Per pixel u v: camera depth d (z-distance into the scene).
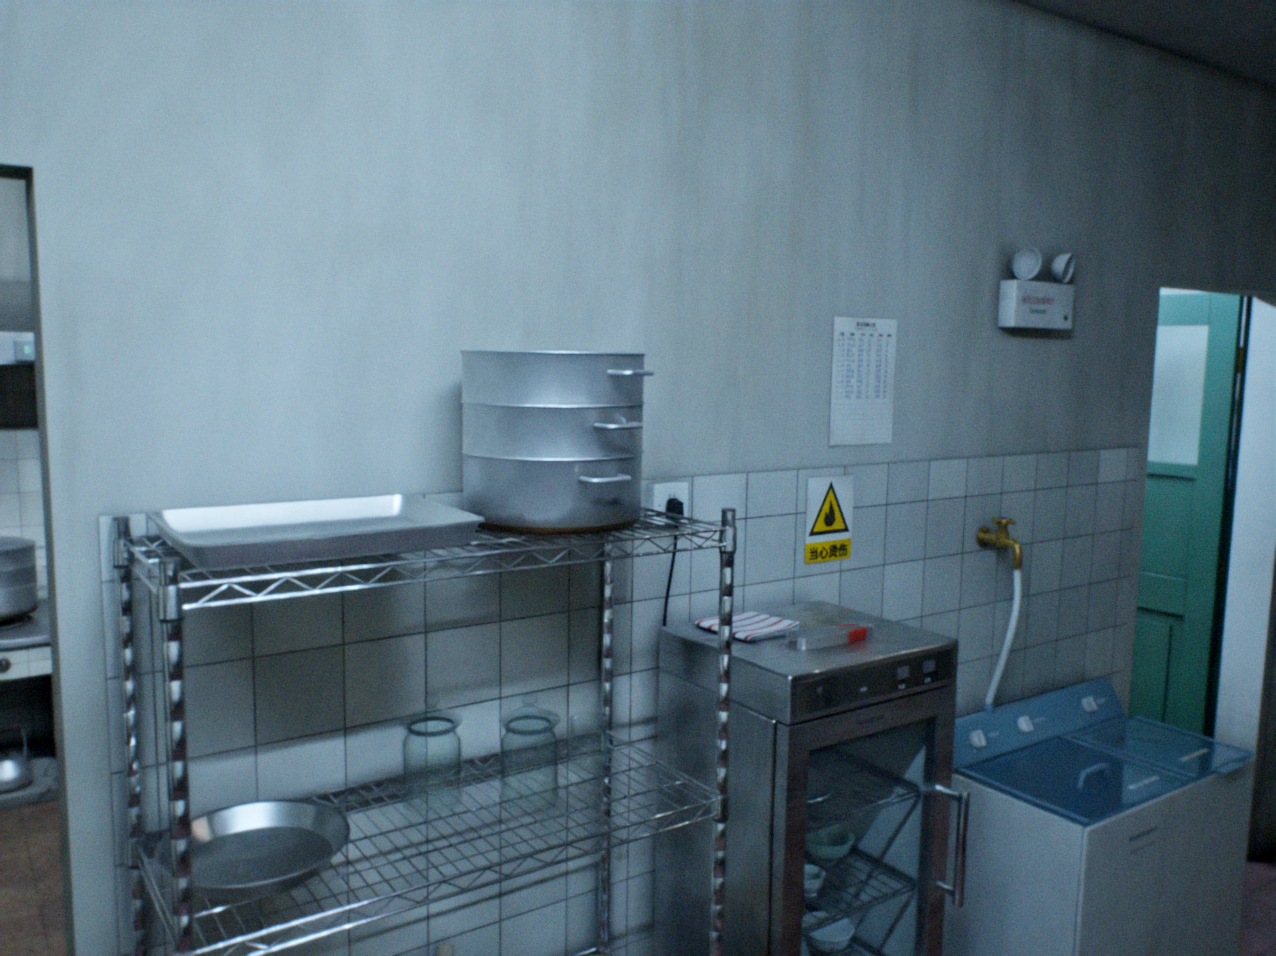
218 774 1.671
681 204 2.074
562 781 2.057
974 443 2.685
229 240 1.597
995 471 2.739
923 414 2.560
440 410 1.828
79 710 1.550
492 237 1.848
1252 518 3.781
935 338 2.554
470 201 1.816
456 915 1.952
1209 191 3.204
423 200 1.767
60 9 1.439
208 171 1.569
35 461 4.605
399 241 1.751
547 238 1.911
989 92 2.567
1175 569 4.031
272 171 1.622
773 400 2.272
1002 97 2.598
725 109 2.111
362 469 1.758
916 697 1.993
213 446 1.617
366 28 1.681
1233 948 2.774
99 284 1.503
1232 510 3.879
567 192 1.924
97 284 1.502
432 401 1.817
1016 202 2.675
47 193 1.454
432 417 1.820
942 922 2.119
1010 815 2.449
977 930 2.548
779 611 2.251
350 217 1.700
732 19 2.096
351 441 1.742
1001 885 2.482
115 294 1.516
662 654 2.105
